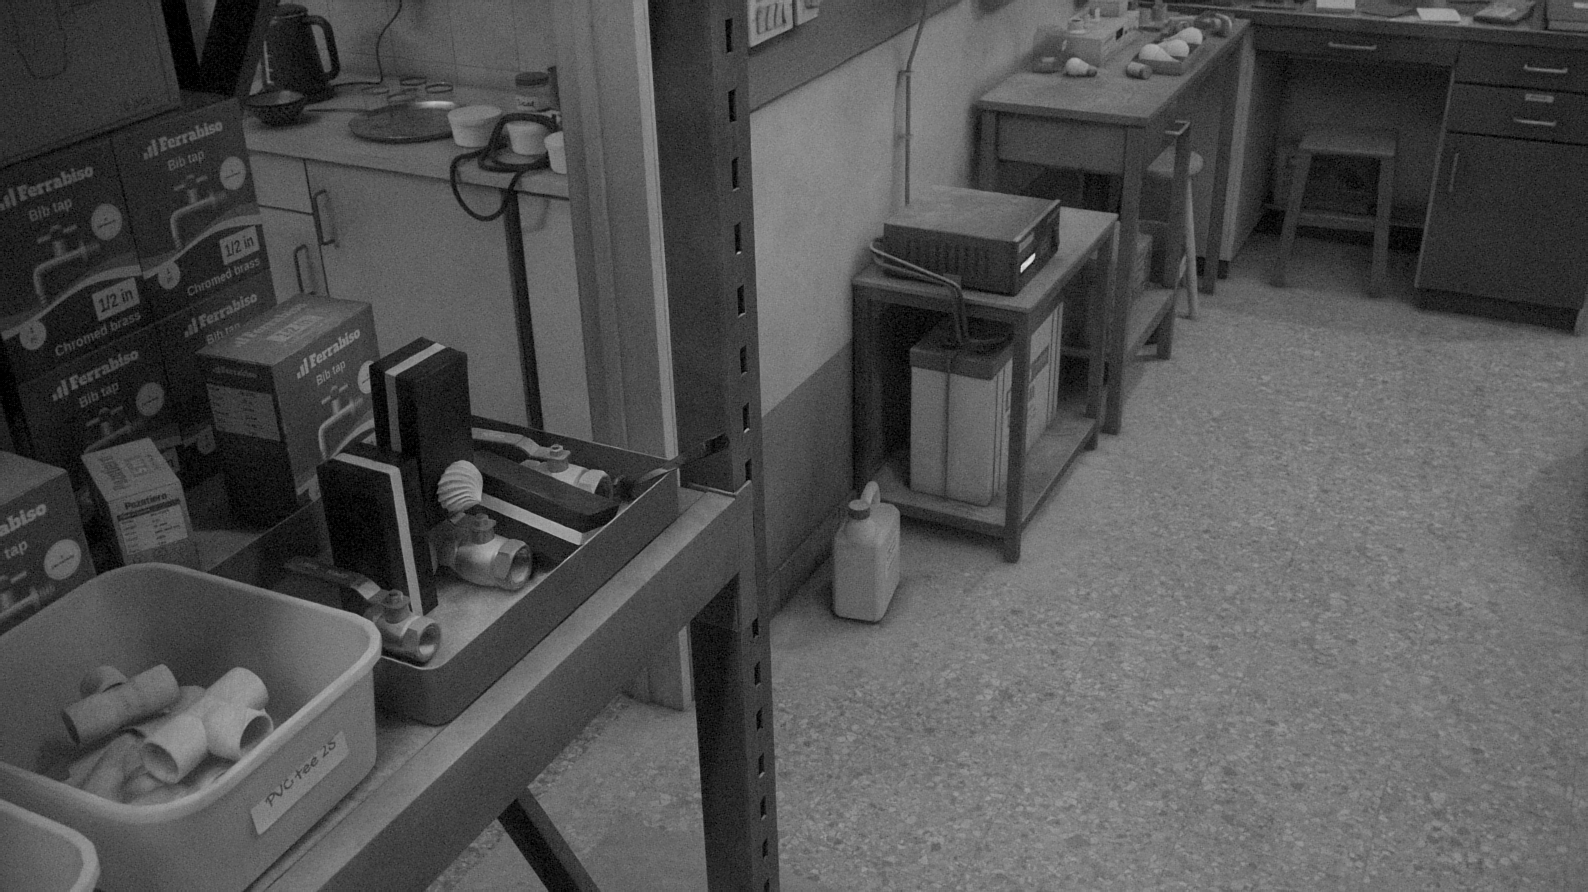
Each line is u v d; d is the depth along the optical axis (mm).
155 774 856
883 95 3256
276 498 1169
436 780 921
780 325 3021
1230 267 4973
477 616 1070
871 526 3132
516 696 990
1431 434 3916
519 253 3397
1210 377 4245
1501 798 2698
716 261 1128
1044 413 3742
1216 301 4724
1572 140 4201
